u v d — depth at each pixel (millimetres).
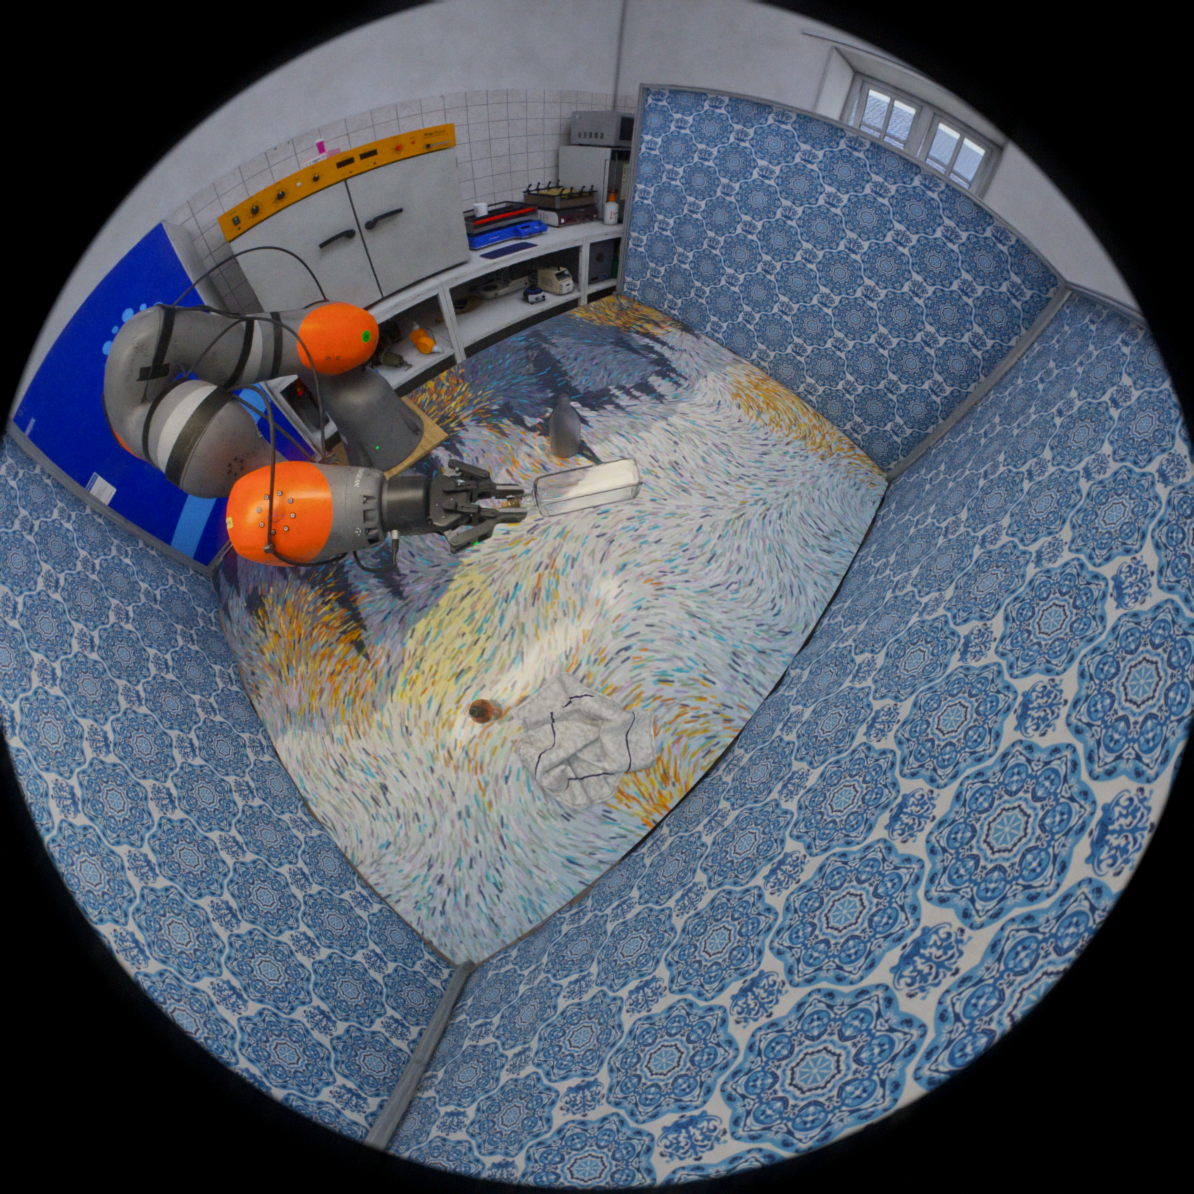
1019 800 95
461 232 1105
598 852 561
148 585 398
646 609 729
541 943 433
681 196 673
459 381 940
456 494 411
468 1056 160
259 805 406
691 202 674
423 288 1201
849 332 709
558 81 645
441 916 482
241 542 263
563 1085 98
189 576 585
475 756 612
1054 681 115
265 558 288
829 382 887
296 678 626
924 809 179
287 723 589
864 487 896
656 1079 84
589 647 697
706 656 702
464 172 1123
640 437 885
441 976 383
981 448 429
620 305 1138
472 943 464
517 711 644
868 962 99
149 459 189
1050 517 183
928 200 222
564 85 693
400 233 915
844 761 332
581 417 900
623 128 941
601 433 882
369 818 544
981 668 216
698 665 695
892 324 584
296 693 615
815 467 900
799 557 793
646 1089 74
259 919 207
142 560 394
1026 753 112
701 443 892
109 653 217
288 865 354
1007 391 366
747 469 873
